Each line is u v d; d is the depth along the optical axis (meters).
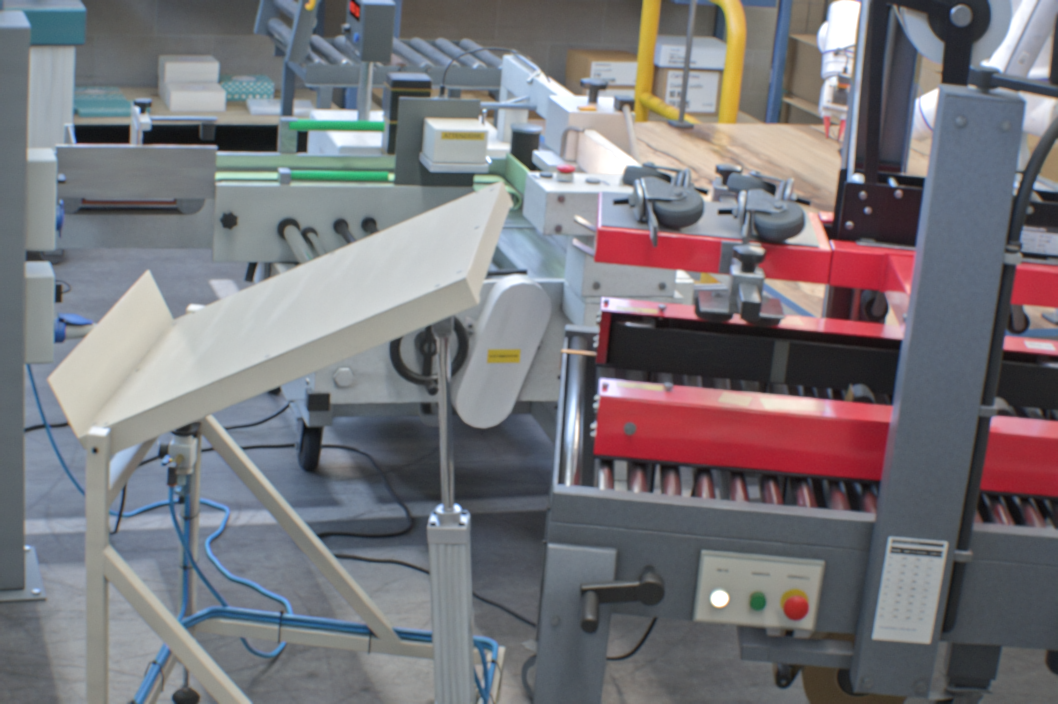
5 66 3.776
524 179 4.724
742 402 2.996
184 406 2.935
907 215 3.081
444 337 3.177
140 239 4.690
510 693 3.937
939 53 3.020
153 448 4.986
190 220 4.709
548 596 2.870
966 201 2.649
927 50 3.020
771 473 3.005
